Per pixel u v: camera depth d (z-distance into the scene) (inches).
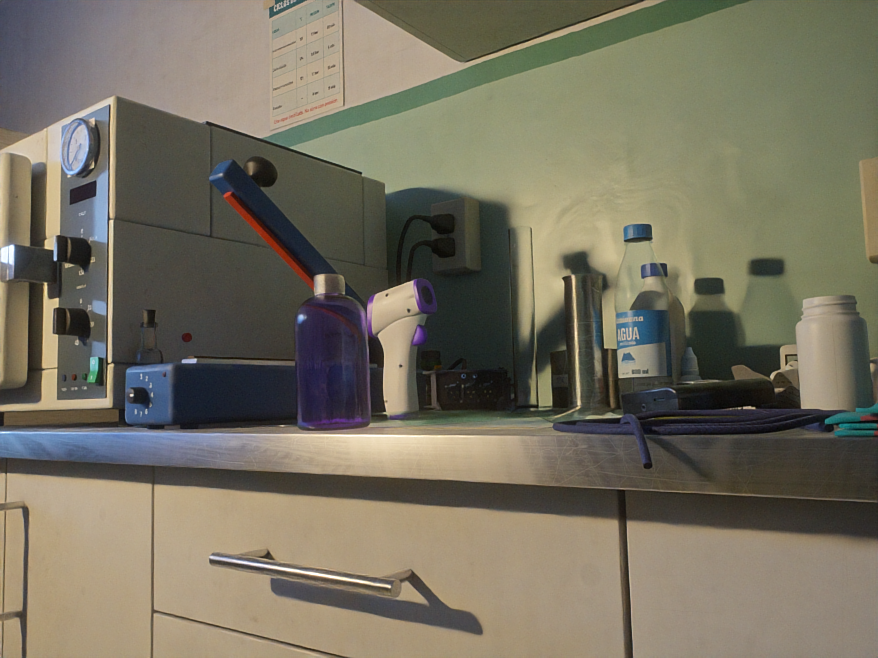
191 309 38.17
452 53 48.94
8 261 36.61
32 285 39.44
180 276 37.80
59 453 31.26
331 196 46.98
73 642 32.75
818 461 14.35
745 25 39.68
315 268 38.00
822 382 21.45
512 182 47.76
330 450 22.01
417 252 52.04
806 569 15.79
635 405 26.33
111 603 31.17
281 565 22.88
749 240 38.94
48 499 34.72
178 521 28.76
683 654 17.20
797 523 15.94
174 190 37.90
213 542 27.44
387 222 53.84
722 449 15.41
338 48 57.64
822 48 37.38
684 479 15.84
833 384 21.27
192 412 30.24
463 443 19.23
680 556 17.36
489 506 20.51
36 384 38.59
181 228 38.09
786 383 27.89
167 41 71.68
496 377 38.58
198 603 27.77
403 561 22.17
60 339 37.23
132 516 30.61
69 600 33.14
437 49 48.32
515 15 44.30
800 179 37.65
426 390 38.94
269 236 36.18
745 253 39.03
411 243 52.41
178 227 37.94
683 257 40.95
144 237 36.35
